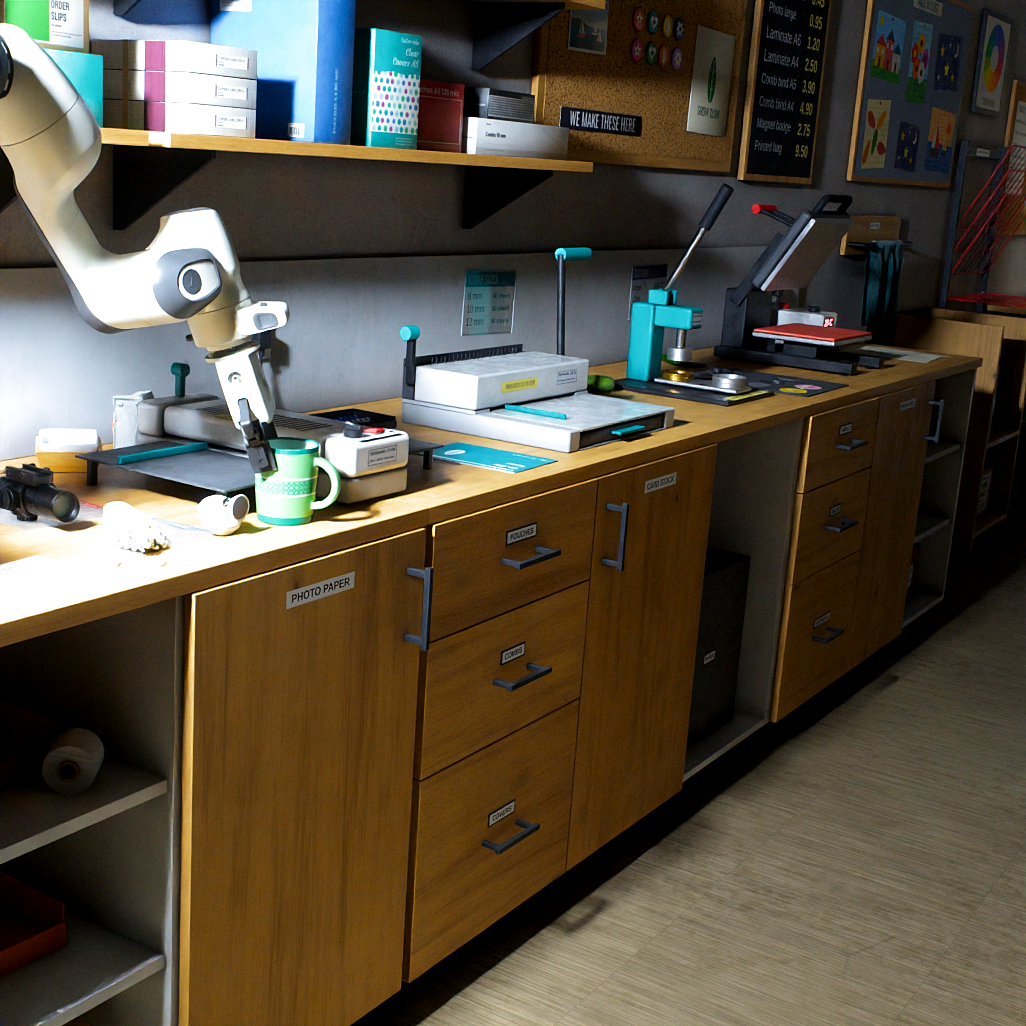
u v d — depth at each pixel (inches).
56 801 69.08
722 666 135.54
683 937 108.00
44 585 65.64
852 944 108.64
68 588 65.58
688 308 134.40
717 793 133.48
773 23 169.86
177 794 72.52
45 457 86.42
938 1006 101.18
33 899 75.67
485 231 129.91
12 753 73.65
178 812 72.83
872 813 131.48
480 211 125.36
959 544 225.18
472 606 90.90
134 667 72.25
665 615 115.39
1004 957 108.27
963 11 226.79
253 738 75.35
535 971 102.12
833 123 193.18
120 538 72.13
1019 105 262.78
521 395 112.33
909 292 232.96
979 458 221.32
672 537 113.76
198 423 88.78
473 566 90.12
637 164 149.20
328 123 95.91
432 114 108.12
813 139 186.26
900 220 222.85
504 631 94.77
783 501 136.14
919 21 210.94
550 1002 98.48
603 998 99.38
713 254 168.51
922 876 120.11
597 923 109.15
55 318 91.01
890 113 208.09
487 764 96.15
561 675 102.54
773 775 138.34
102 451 85.89
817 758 143.13
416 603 85.62
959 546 225.24
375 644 82.91
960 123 238.76
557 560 98.95
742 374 150.19
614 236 149.58
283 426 86.15
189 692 71.00
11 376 89.04
